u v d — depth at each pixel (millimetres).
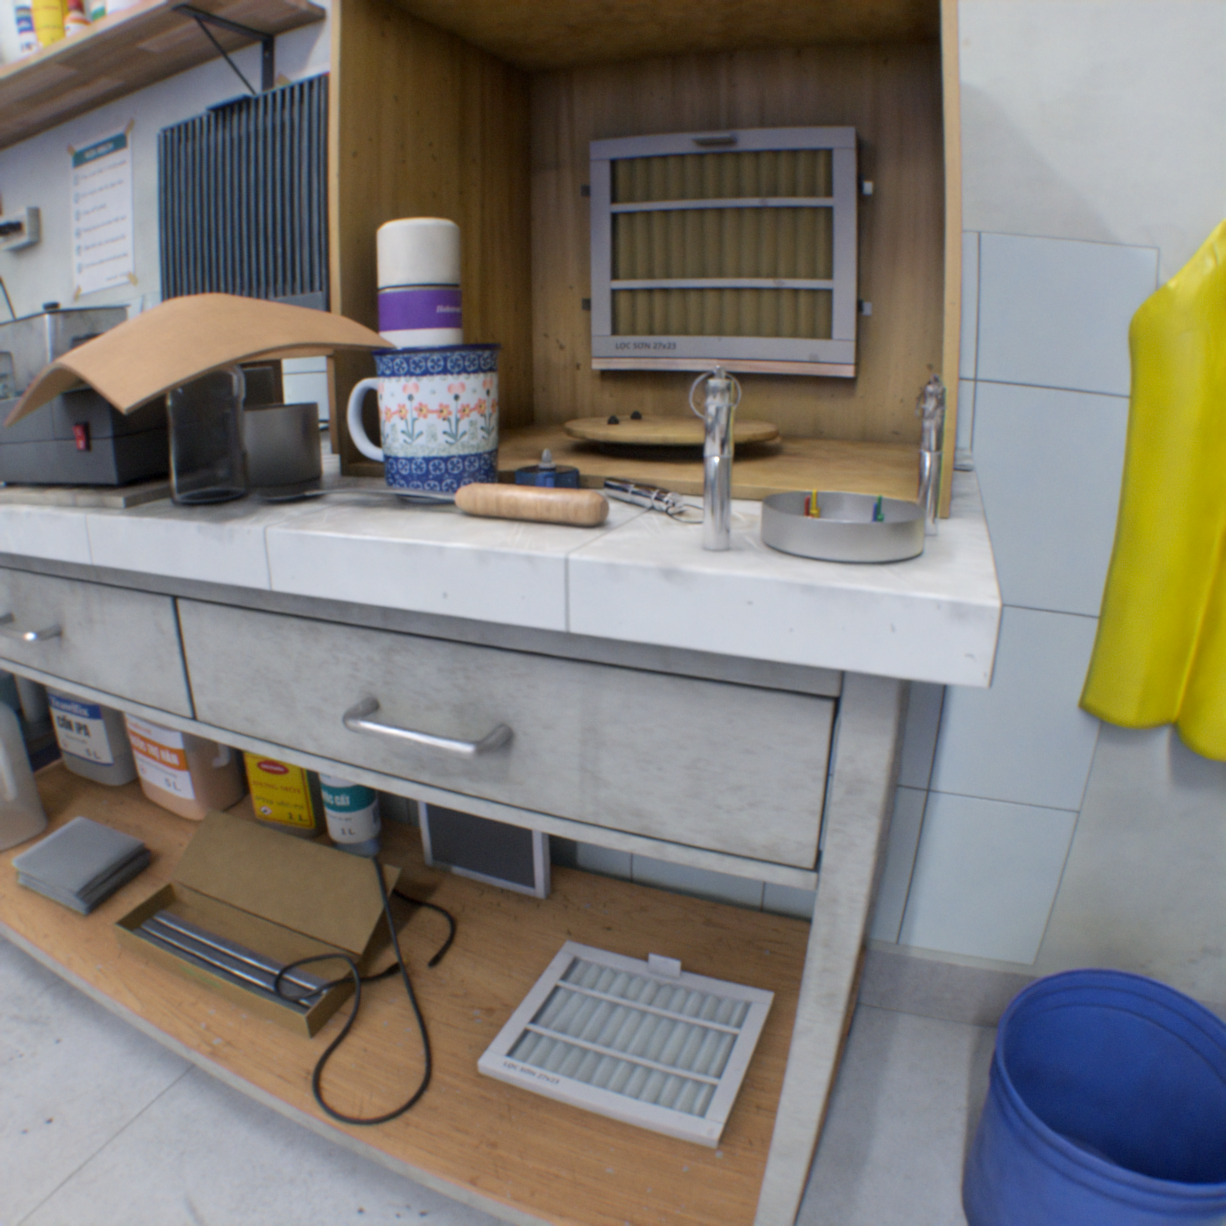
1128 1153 784
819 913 447
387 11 578
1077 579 849
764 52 704
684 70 741
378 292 607
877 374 767
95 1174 802
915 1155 859
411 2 579
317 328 522
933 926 1044
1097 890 936
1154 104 664
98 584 636
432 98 659
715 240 766
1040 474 835
